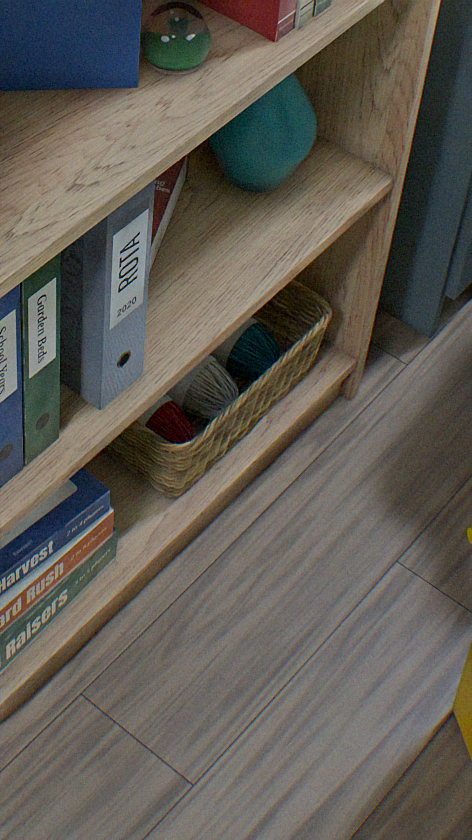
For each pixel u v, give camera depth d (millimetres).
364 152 1930
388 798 1742
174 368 1676
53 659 1798
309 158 1937
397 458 2122
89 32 1441
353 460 2120
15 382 1471
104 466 2000
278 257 1806
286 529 2033
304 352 2030
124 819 1723
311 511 2055
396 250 2247
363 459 2121
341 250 2052
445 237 2163
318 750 1790
